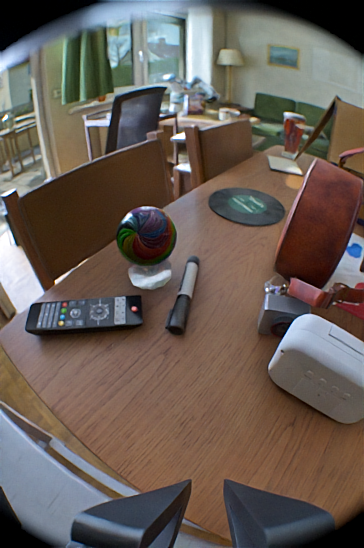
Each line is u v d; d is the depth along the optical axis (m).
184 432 0.244
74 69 1.435
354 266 0.422
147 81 2.337
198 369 0.298
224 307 0.364
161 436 0.241
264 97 3.003
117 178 0.522
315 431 0.231
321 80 2.415
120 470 0.211
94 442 0.231
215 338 0.328
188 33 2.255
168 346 0.321
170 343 0.324
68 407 0.259
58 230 0.460
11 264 1.615
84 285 0.396
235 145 0.825
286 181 0.686
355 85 2.128
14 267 1.590
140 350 0.317
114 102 0.785
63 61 1.320
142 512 0.056
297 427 0.238
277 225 0.512
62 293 0.385
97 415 0.255
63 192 0.436
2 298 1.197
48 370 0.291
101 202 0.515
